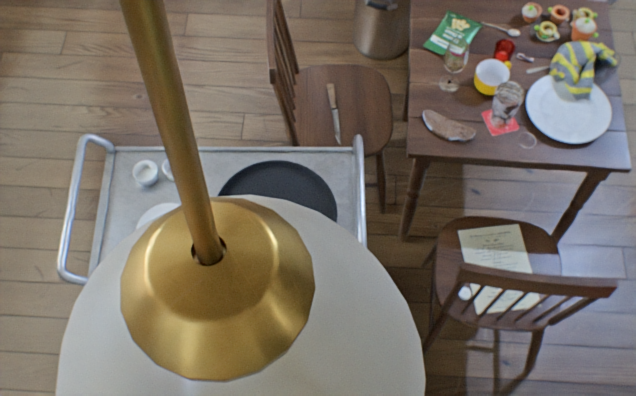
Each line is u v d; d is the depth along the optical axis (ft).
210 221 1.012
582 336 9.473
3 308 9.663
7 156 10.756
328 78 9.566
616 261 9.961
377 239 10.121
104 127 10.990
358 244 1.590
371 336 1.373
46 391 9.155
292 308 1.161
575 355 9.357
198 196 0.940
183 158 0.859
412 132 8.075
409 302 9.693
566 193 10.452
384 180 9.669
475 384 9.186
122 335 1.237
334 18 11.974
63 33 11.836
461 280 6.754
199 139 10.888
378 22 10.849
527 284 6.575
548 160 7.905
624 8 12.063
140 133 10.939
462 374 9.245
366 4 10.687
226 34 11.821
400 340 1.484
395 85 11.343
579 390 9.149
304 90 9.477
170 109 0.777
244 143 10.854
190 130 0.831
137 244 1.221
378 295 1.466
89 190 10.488
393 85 11.343
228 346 1.118
